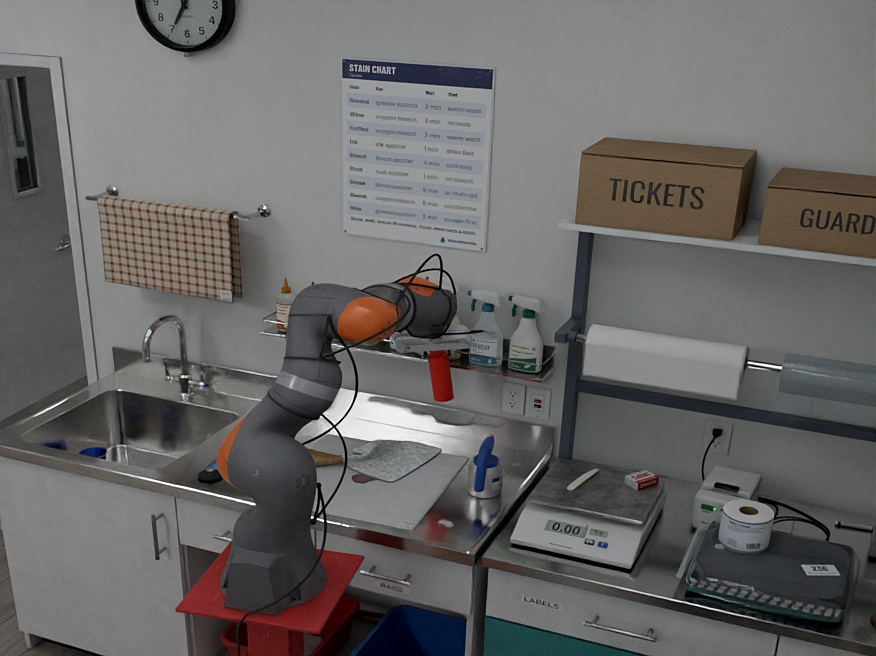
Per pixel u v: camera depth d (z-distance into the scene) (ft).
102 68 10.835
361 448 10.442
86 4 10.610
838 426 9.220
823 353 9.257
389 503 9.661
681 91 8.838
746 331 9.433
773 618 8.170
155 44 10.499
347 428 11.090
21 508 10.902
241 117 10.464
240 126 10.508
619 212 8.568
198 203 11.048
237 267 10.860
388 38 9.593
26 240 15.424
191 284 10.981
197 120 10.662
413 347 9.820
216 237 10.639
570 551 8.868
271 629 8.577
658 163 8.304
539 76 9.225
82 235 11.782
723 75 8.668
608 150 8.553
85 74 10.939
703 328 9.568
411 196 10.104
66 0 10.677
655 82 8.887
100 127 11.128
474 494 9.792
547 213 9.686
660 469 10.281
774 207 8.120
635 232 8.554
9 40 11.121
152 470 10.152
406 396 11.034
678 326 9.648
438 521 9.397
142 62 10.634
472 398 10.749
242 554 8.108
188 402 11.602
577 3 8.869
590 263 9.559
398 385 11.017
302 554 8.266
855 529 9.423
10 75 14.529
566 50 9.053
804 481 9.784
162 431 11.860
